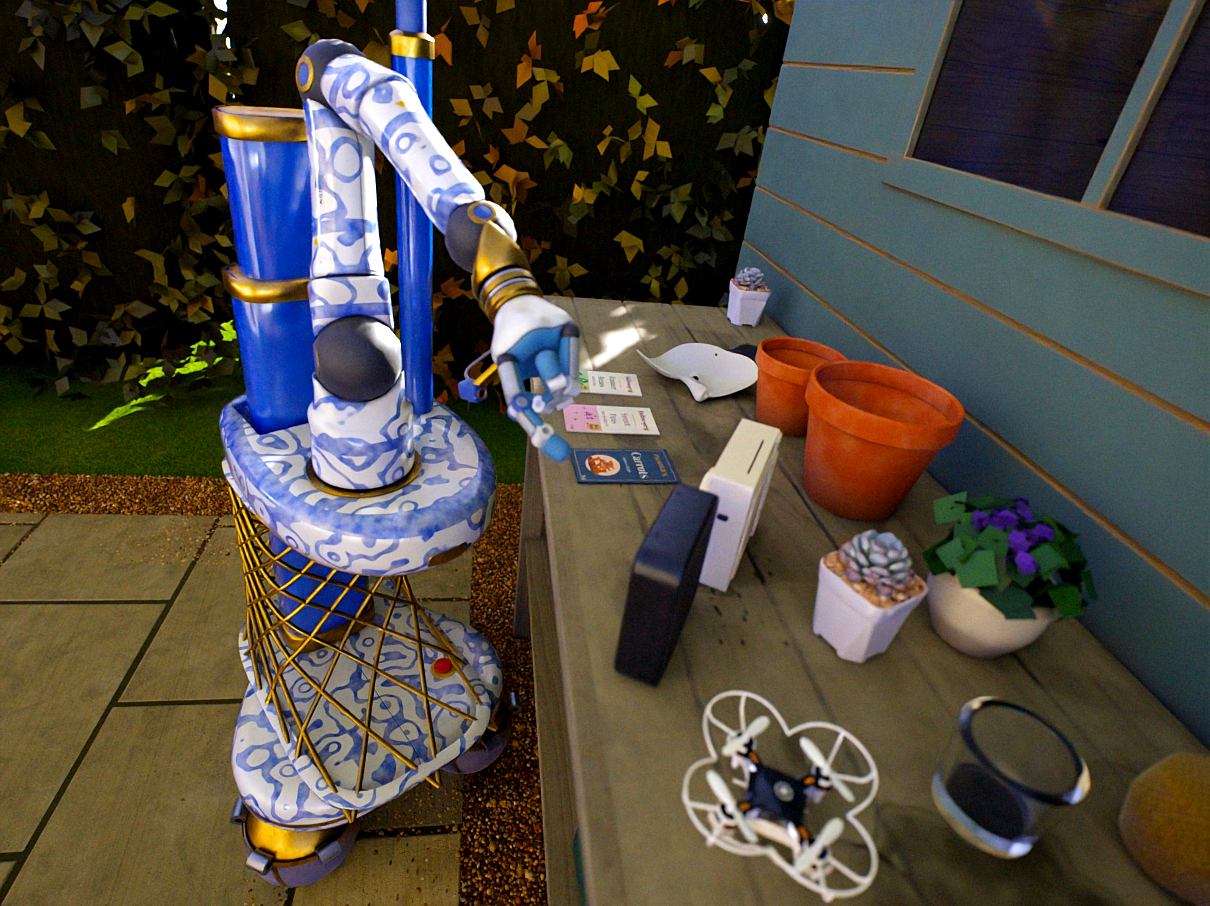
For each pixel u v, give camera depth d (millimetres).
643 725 492
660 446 854
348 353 822
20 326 2183
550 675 1211
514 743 1439
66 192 2116
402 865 1204
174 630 1600
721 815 400
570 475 772
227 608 1676
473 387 669
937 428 668
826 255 1170
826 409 708
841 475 730
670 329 1240
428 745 1133
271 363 983
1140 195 1604
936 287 882
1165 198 1616
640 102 1987
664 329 1236
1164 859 419
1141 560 597
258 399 1013
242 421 1033
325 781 1049
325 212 815
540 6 2005
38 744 1323
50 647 1520
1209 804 409
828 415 707
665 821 431
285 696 1127
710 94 2187
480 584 1859
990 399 782
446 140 2152
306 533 870
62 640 1540
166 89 1952
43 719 1369
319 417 865
